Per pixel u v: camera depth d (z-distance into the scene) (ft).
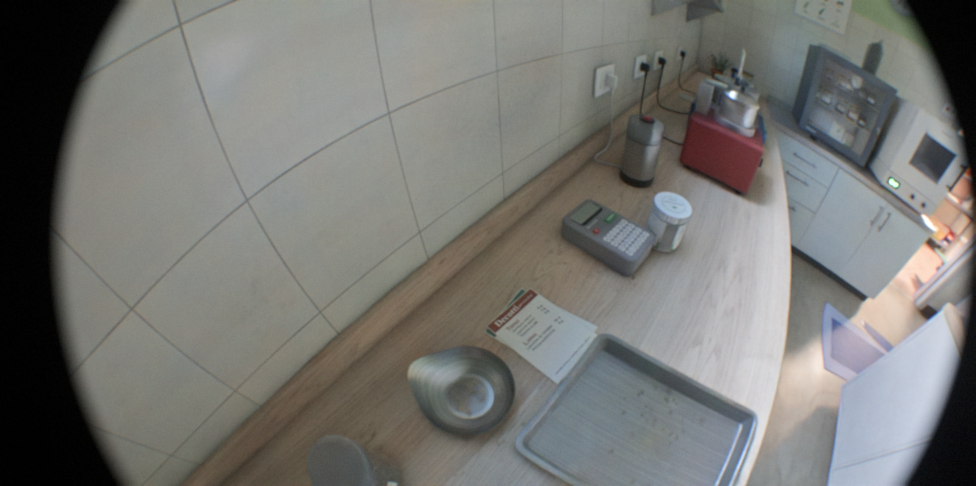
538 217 2.243
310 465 0.753
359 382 1.393
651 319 1.620
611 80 2.381
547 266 1.926
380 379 1.415
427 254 1.718
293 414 1.176
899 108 2.179
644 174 2.377
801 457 2.437
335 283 1.267
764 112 4.590
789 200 4.910
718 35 5.315
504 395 1.337
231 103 0.586
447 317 1.690
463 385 1.407
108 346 0.336
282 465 0.972
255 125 0.697
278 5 0.535
